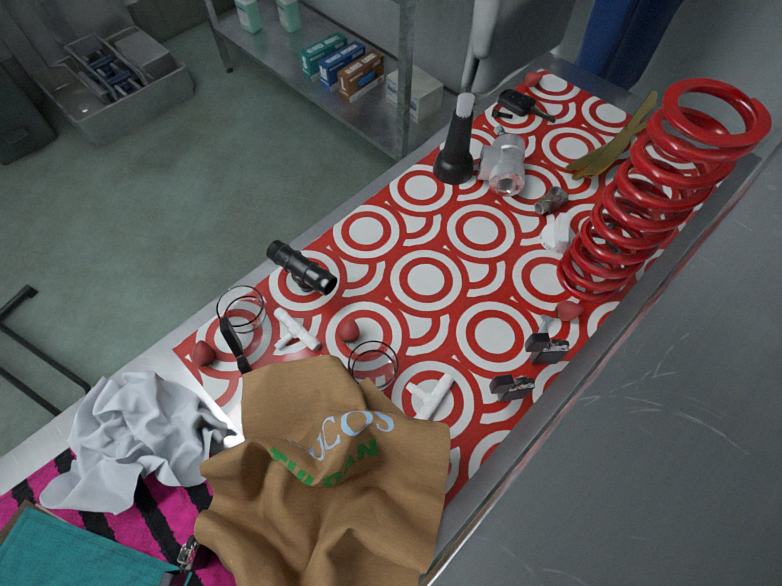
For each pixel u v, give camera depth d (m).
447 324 0.522
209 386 0.490
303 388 0.460
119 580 0.397
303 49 1.921
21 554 0.409
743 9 1.099
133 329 1.680
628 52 1.070
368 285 0.550
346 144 2.148
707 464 0.233
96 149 2.160
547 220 0.595
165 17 2.509
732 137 0.321
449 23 1.755
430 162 0.651
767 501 0.224
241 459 0.386
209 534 0.362
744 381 0.255
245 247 1.858
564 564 0.213
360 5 2.048
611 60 0.936
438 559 0.543
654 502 0.225
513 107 0.691
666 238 0.429
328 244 0.582
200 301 1.735
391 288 0.547
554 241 0.563
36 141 2.138
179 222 1.929
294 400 0.457
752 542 0.216
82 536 0.415
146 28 2.475
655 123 0.357
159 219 1.939
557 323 0.521
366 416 0.385
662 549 0.215
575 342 0.508
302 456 0.392
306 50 1.917
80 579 0.398
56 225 1.933
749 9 1.091
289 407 0.455
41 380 1.587
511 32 1.154
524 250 0.572
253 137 2.183
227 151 2.138
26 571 0.402
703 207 0.603
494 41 1.100
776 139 0.981
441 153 0.623
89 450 0.446
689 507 0.224
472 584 0.209
